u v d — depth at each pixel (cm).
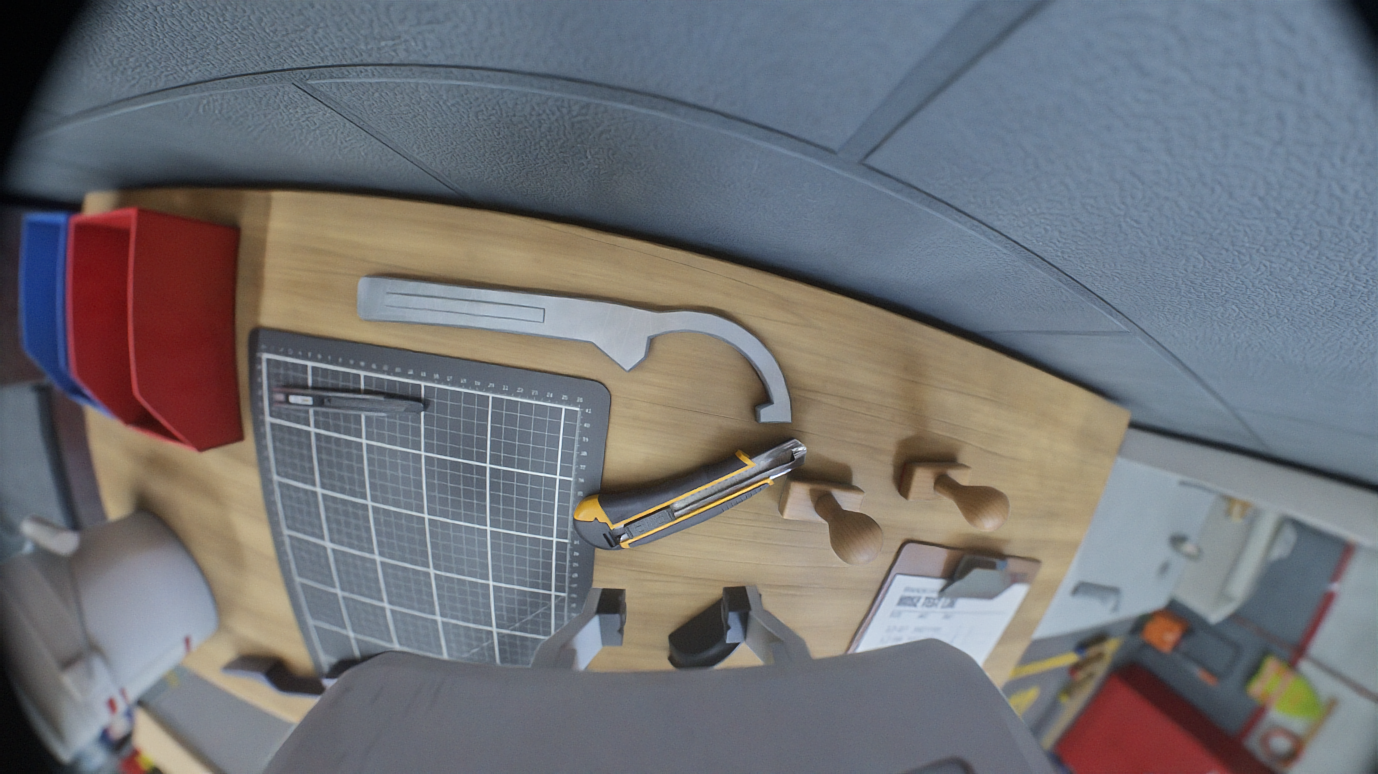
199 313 13.0
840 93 6.8
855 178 10.3
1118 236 7.7
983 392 25.5
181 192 12.4
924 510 27.0
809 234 16.1
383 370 18.6
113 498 14.7
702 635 24.5
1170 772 139.5
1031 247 10.6
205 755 40.8
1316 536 114.8
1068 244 9.4
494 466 21.0
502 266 18.8
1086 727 226.5
